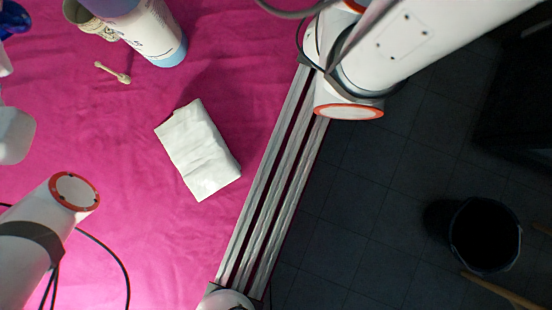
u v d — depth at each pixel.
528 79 1.115
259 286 0.560
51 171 0.594
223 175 0.572
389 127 1.335
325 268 1.307
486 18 0.152
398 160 1.329
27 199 0.328
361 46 0.256
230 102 0.601
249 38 0.607
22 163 0.595
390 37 0.210
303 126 0.569
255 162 0.596
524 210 1.320
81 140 0.597
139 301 0.583
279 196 0.563
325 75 0.339
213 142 0.568
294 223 1.316
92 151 0.596
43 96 0.601
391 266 1.308
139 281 0.585
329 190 1.322
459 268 1.308
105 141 0.597
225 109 0.601
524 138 1.026
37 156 0.596
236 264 0.587
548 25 1.132
